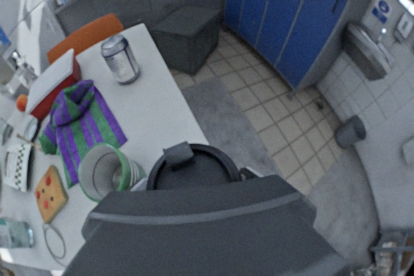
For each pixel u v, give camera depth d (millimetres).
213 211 50
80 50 496
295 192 52
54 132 245
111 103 315
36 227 173
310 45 756
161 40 1073
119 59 262
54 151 251
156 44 1123
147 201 60
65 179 239
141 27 458
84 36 457
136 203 58
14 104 458
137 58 377
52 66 296
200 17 1056
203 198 60
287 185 59
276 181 65
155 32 1004
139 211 52
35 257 125
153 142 278
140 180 124
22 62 495
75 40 443
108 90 332
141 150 272
